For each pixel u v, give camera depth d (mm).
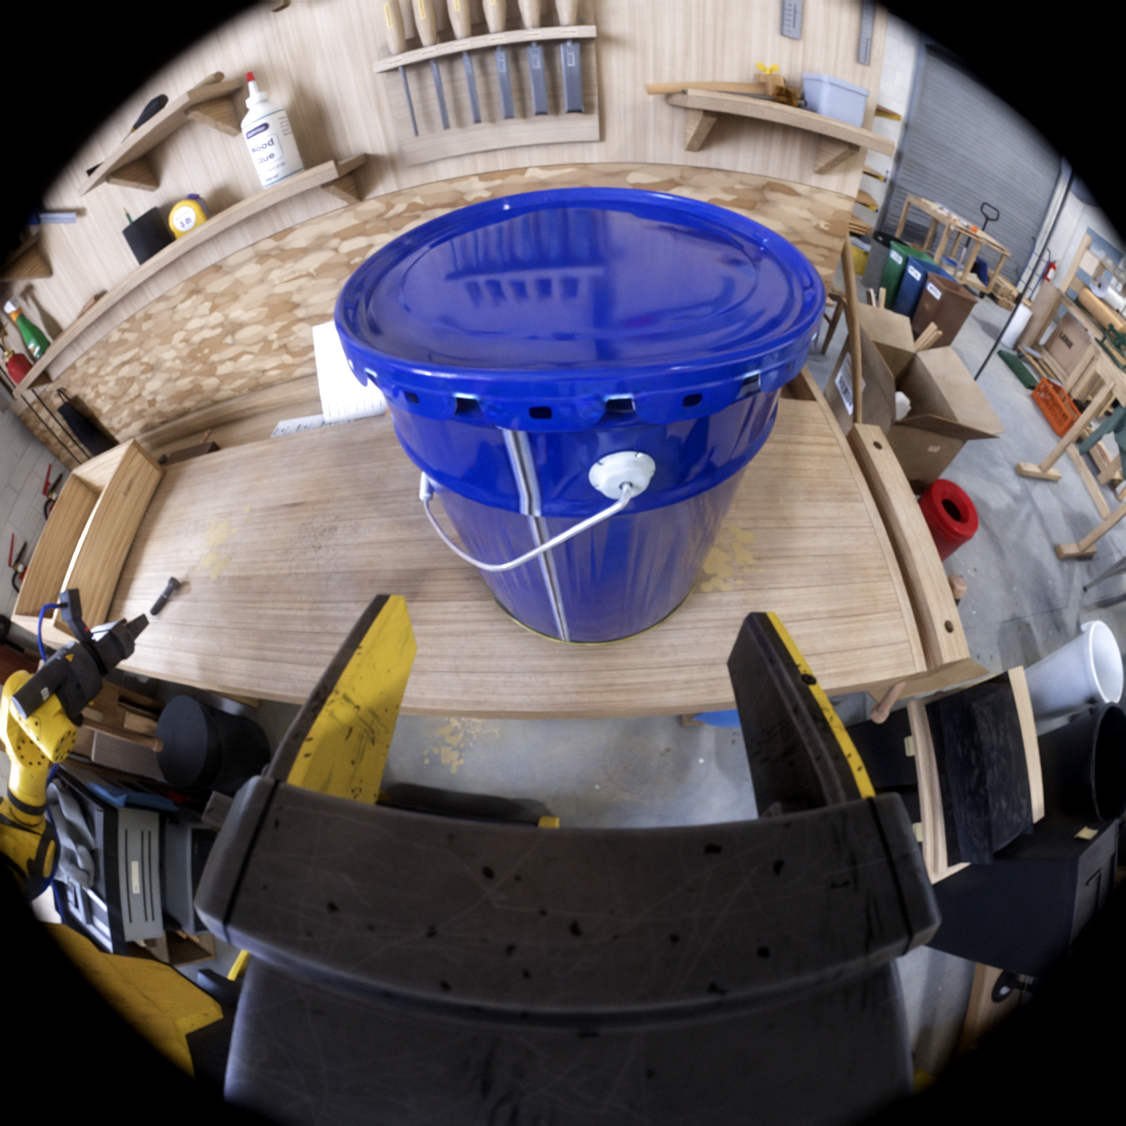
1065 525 1456
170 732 952
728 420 202
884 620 461
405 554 551
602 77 335
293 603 526
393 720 96
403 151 414
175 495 668
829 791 58
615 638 465
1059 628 1192
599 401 160
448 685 465
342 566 549
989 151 1734
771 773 79
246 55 177
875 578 489
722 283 202
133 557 601
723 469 242
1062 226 1929
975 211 2624
